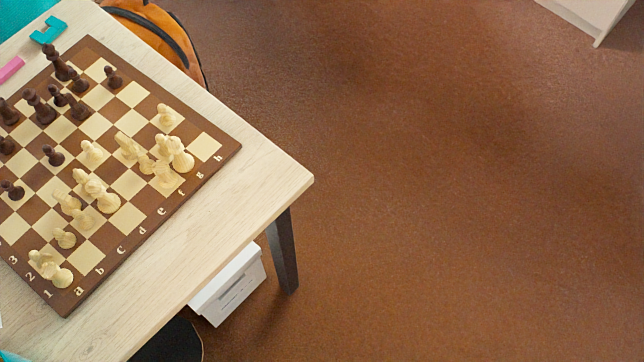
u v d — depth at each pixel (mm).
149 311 767
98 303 773
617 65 1846
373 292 1526
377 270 1553
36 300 775
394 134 1740
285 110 1784
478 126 1749
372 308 1508
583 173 1673
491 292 1523
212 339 1479
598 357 1441
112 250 792
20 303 773
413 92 1806
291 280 1395
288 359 1454
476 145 1720
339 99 1799
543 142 1721
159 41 1406
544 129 1741
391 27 1923
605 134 1731
